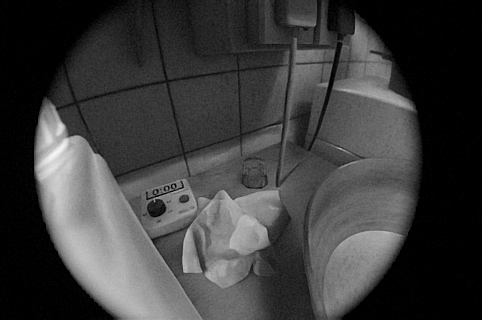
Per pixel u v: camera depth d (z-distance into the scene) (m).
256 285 0.206
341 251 0.227
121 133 0.292
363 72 0.604
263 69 0.379
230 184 0.373
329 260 0.219
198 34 0.253
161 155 0.350
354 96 0.337
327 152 0.446
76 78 0.220
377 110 0.305
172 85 0.300
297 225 0.276
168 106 0.313
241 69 0.354
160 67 0.276
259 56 0.358
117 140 0.293
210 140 0.394
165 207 0.281
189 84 0.314
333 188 0.217
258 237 0.186
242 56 0.339
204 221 0.230
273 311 0.178
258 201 0.250
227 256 0.197
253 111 0.419
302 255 0.233
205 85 0.330
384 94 0.318
